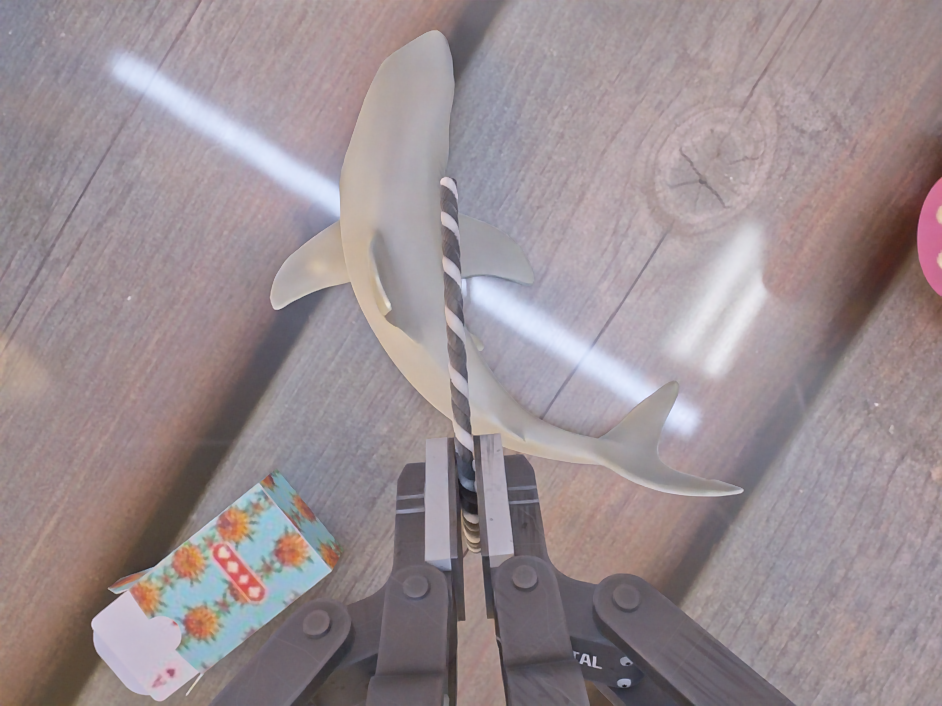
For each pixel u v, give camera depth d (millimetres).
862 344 265
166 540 271
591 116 262
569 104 262
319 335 267
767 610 271
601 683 137
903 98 261
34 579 272
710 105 261
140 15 261
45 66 262
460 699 273
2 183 265
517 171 263
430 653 124
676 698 119
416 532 152
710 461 268
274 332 267
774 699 115
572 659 121
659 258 264
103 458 270
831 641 271
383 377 267
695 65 261
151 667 252
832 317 265
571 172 263
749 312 265
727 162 262
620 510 269
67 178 264
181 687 274
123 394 268
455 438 164
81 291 267
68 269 266
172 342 267
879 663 271
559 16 260
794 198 263
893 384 266
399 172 227
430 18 261
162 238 265
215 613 248
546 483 269
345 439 269
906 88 261
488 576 146
